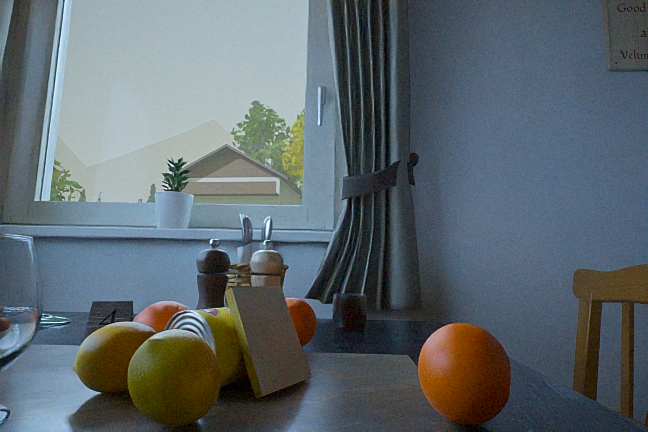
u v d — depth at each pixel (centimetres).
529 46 122.9
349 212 112.2
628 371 81.4
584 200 116.3
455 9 125.2
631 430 30.1
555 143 118.7
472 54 123.1
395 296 106.9
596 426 30.7
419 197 117.6
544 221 115.8
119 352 34.0
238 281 72.2
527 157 118.4
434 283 114.2
